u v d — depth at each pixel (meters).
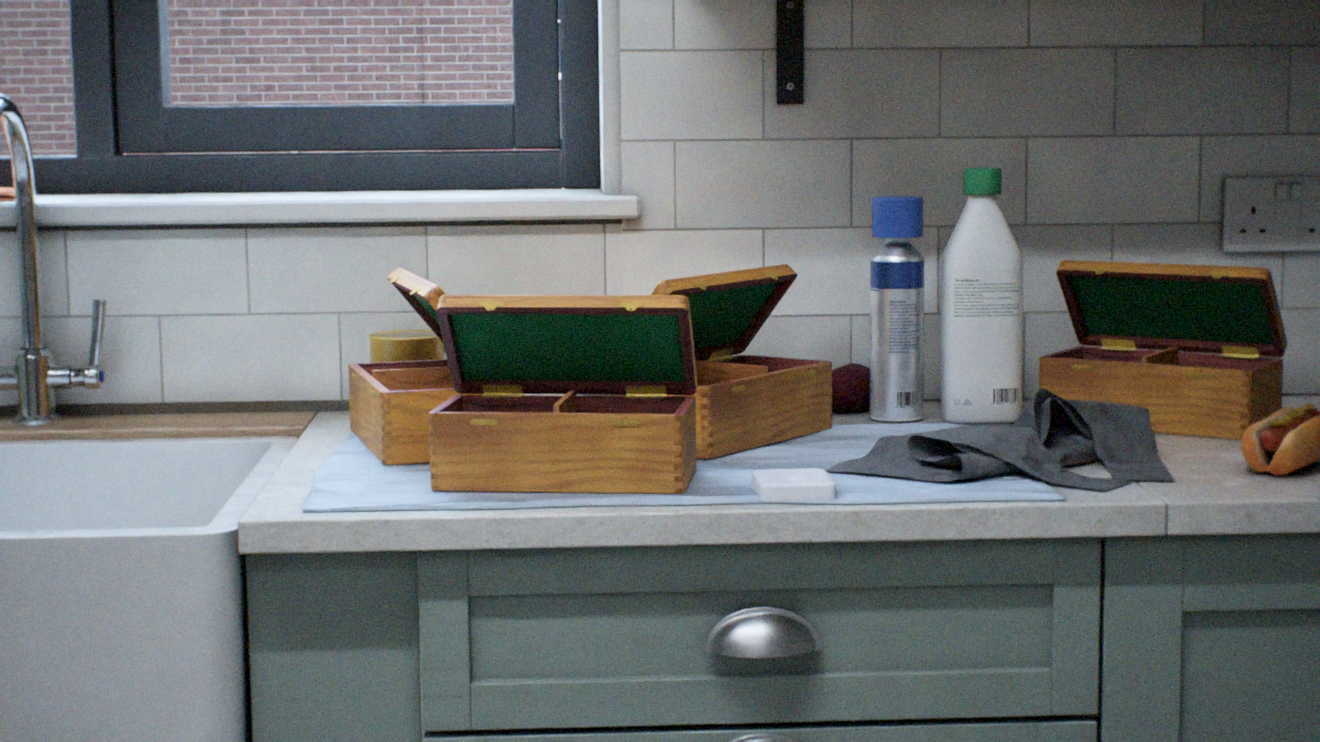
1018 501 1.832
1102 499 1.838
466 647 1.828
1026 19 2.369
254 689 1.842
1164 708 1.870
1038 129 2.387
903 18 2.362
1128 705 1.868
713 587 1.833
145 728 1.804
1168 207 2.407
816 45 2.361
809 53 2.361
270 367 2.377
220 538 1.790
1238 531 1.830
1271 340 2.223
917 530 1.814
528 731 1.855
